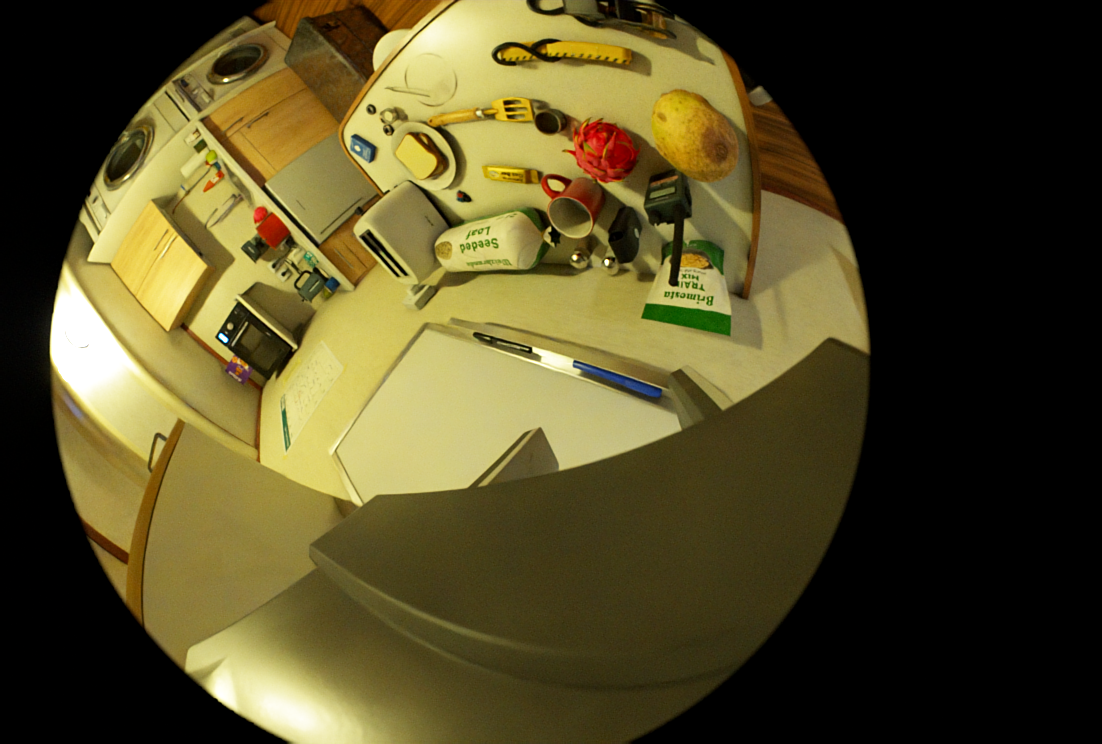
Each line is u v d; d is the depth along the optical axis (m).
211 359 1.250
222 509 0.210
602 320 0.406
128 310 0.490
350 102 0.680
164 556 0.068
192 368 0.944
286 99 0.666
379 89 0.309
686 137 0.106
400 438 0.490
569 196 0.297
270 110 0.647
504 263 0.495
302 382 1.061
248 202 1.107
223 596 0.099
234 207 1.100
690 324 0.231
